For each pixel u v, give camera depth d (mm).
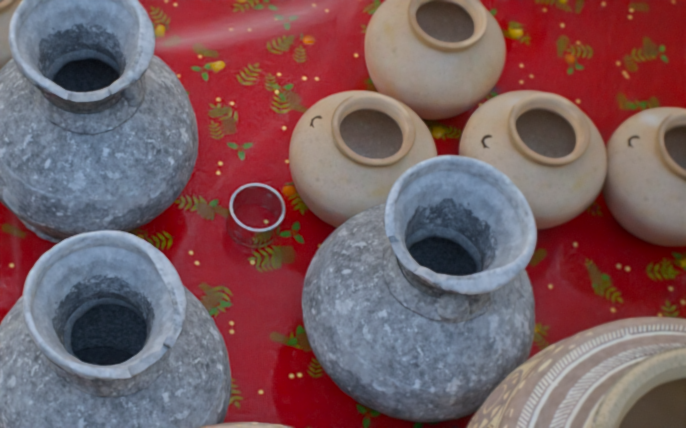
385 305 880
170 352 839
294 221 1059
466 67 1045
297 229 1055
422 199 873
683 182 1002
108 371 767
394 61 1050
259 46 1143
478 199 874
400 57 1048
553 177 998
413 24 1039
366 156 1078
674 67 1175
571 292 1051
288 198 1069
